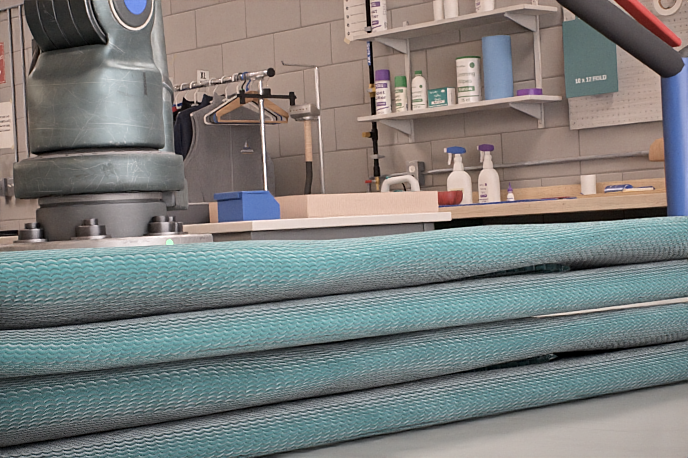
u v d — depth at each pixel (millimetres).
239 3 7568
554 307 335
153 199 1004
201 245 271
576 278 345
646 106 5785
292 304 288
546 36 6159
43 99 985
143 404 271
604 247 346
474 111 6458
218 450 281
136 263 254
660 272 367
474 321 321
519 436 306
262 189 7237
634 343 373
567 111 6096
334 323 288
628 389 368
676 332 376
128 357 254
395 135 6809
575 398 353
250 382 286
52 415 258
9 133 9194
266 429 290
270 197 3821
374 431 308
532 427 318
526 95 5961
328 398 313
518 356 337
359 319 293
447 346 320
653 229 356
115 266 251
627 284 354
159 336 259
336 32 7064
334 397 314
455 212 5528
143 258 256
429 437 312
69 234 977
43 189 969
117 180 964
